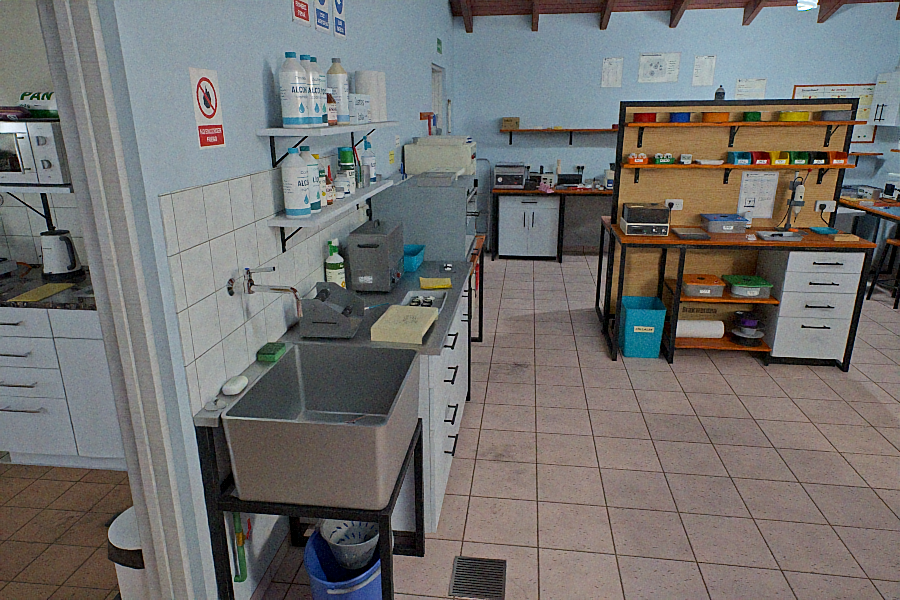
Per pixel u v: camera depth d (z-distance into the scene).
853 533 2.500
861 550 2.406
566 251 7.365
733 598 2.169
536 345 4.455
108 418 2.785
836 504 2.678
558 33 6.663
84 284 2.854
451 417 2.769
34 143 2.614
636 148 4.258
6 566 2.346
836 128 3.968
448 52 6.462
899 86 5.925
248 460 1.697
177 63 1.549
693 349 4.372
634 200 4.366
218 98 1.752
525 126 6.997
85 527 2.553
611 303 4.615
